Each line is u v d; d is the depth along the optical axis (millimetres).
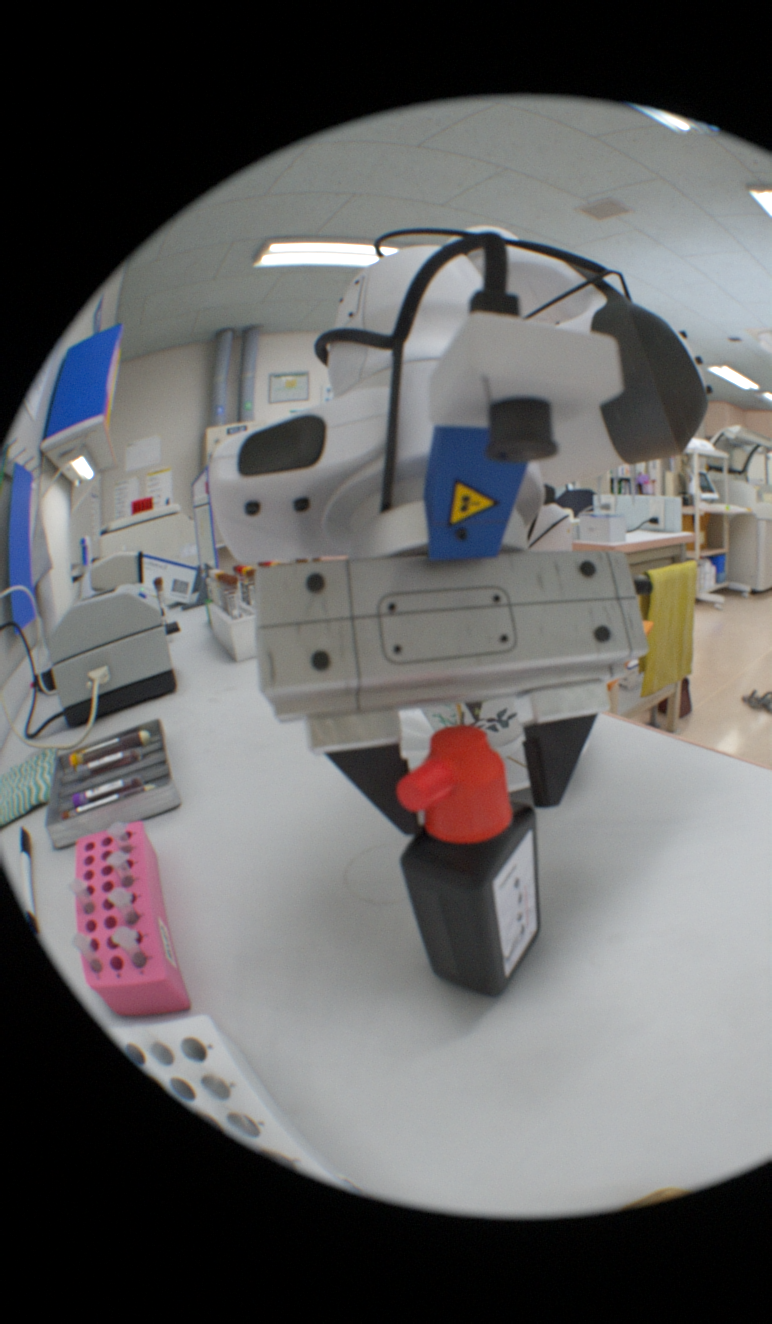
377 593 149
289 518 163
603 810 293
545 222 1698
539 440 101
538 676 179
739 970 164
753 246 1604
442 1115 107
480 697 176
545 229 1785
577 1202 56
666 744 362
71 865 186
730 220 1370
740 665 2826
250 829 272
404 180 1122
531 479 173
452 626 156
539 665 165
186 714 440
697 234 1639
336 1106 102
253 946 180
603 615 177
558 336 90
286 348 2852
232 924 191
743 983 157
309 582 141
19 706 429
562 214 1599
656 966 177
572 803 302
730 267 1990
